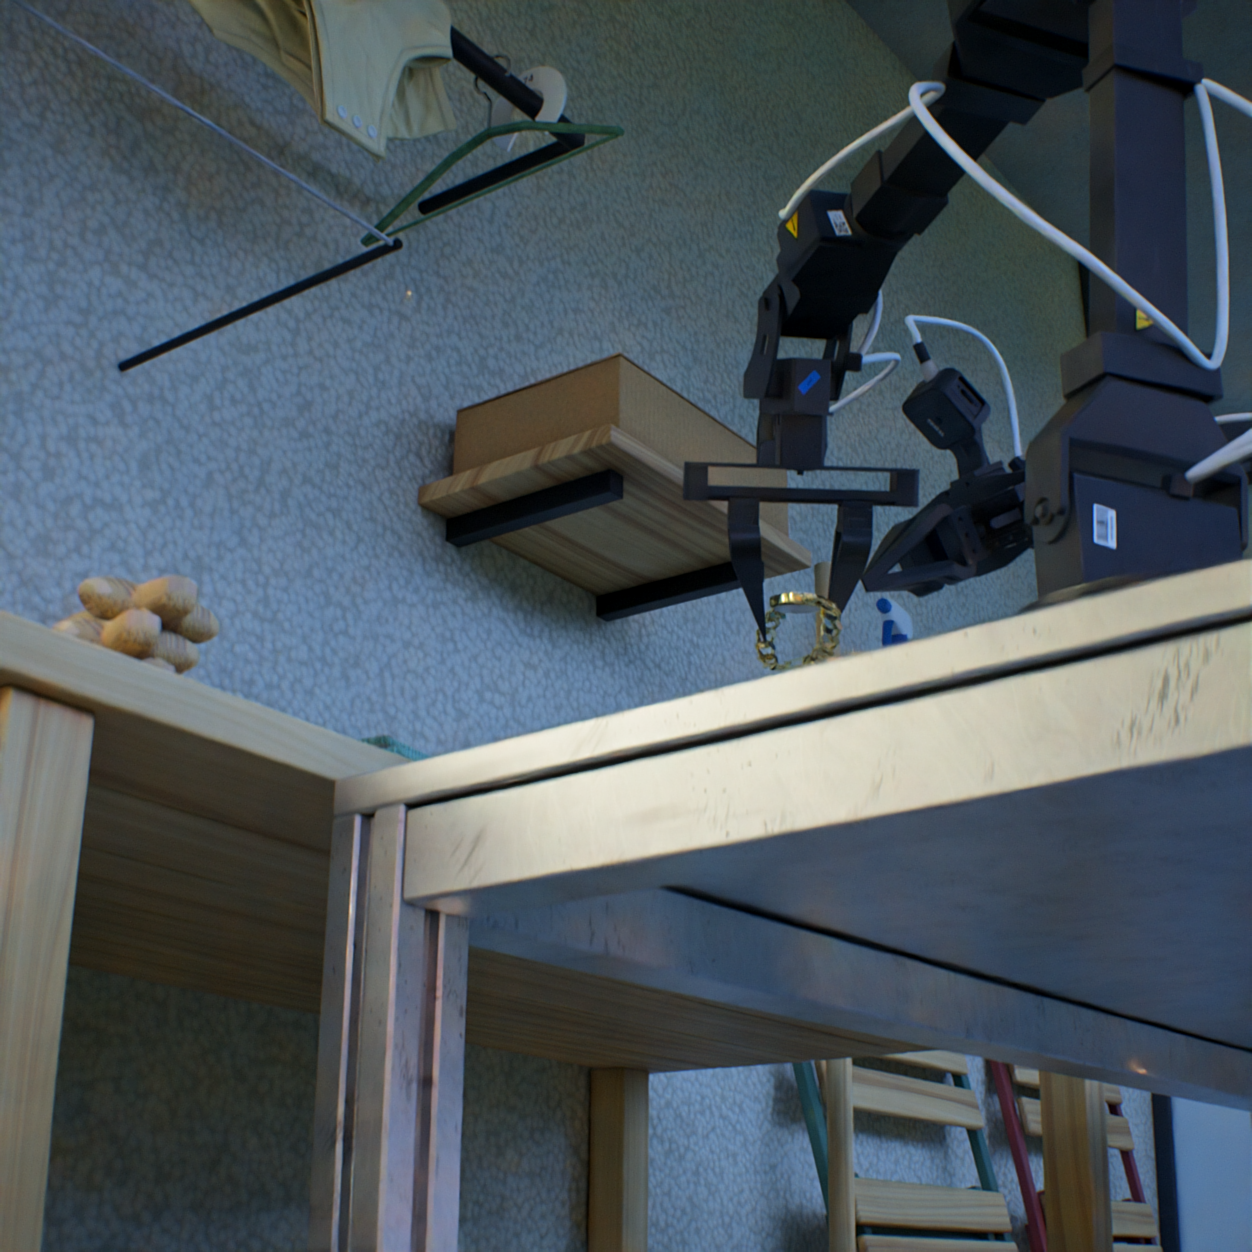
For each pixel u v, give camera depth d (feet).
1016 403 9.623
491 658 5.470
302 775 2.458
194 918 3.395
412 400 5.415
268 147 5.108
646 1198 5.299
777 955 2.773
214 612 4.576
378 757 2.564
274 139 5.136
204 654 4.518
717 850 1.892
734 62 7.700
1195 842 2.352
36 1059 2.024
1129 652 1.643
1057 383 10.248
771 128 7.858
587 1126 5.370
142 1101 4.060
